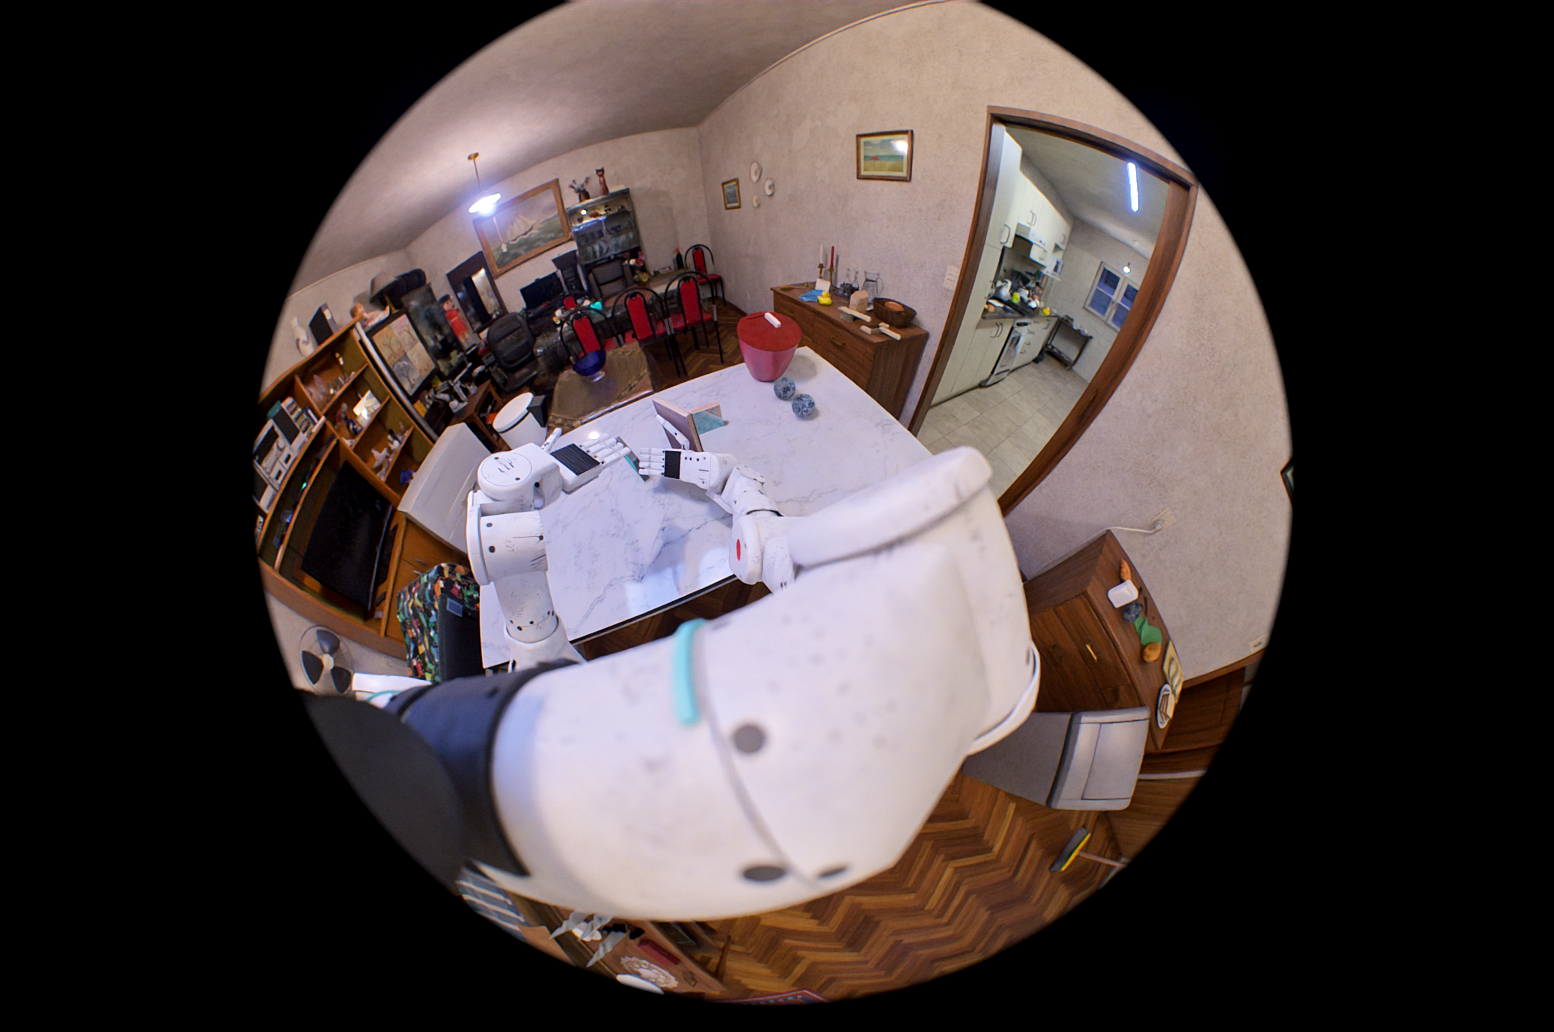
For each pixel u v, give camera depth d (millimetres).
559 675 61
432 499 959
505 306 2227
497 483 232
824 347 1511
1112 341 2044
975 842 381
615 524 752
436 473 991
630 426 1005
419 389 1217
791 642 57
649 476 853
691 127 1637
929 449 1863
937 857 387
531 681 58
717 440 933
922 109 409
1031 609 835
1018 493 1156
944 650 59
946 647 60
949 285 990
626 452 500
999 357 2024
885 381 1397
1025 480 1092
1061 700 599
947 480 82
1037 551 1078
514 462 269
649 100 800
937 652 57
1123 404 486
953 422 2037
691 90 794
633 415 1045
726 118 1282
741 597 1329
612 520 760
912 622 60
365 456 666
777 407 1023
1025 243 1399
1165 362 260
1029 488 1041
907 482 88
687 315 2094
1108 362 505
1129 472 524
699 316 2158
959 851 373
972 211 654
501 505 242
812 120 840
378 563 595
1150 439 405
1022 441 1909
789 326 983
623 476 858
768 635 61
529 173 1166
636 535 731
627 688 51
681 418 671
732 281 3172
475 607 890
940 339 1205
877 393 1443
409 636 547
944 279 999
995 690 71
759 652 56
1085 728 294
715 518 758
